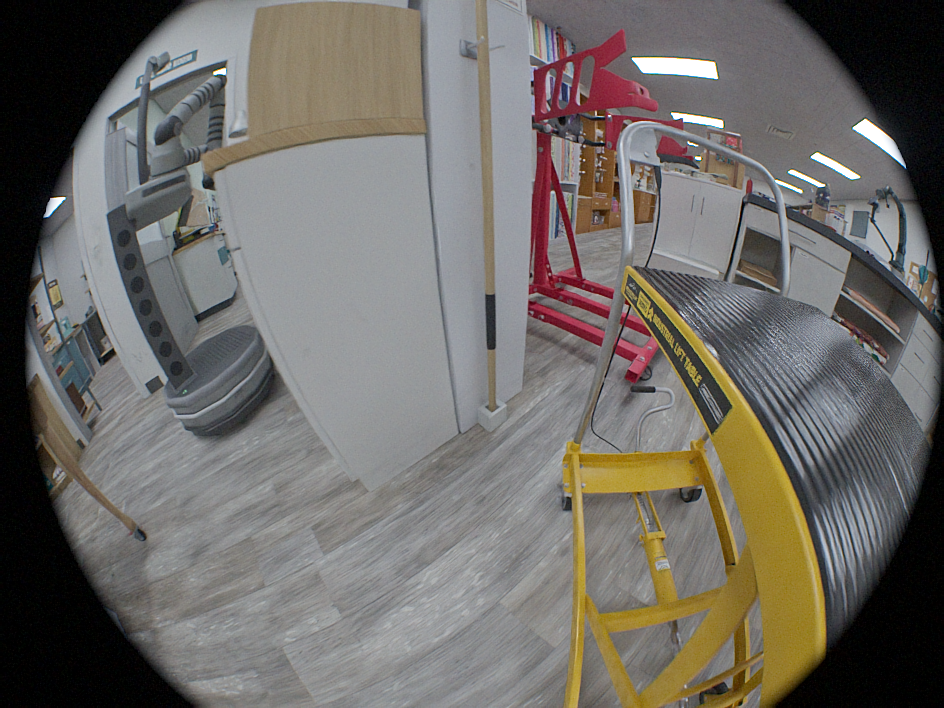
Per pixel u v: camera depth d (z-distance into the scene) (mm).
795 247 732
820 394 87
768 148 2491
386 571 485
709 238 1316
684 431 782
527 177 587
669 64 1566
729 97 1629
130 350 721
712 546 431
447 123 390
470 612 412
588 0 862
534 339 1317
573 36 1586
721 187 1086
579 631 278
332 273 396
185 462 612
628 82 408
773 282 940
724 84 1385
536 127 897
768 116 1423
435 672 281
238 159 204
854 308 579
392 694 216
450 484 705
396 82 292
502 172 531
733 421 106
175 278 1342
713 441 121
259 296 320
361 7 158
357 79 251
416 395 655
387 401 596
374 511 623
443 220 491
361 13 168
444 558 525
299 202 306
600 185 4099
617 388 1000
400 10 197
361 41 208
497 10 276
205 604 226
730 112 2055
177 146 305
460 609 418
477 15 250
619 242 3411
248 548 443
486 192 487
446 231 508
